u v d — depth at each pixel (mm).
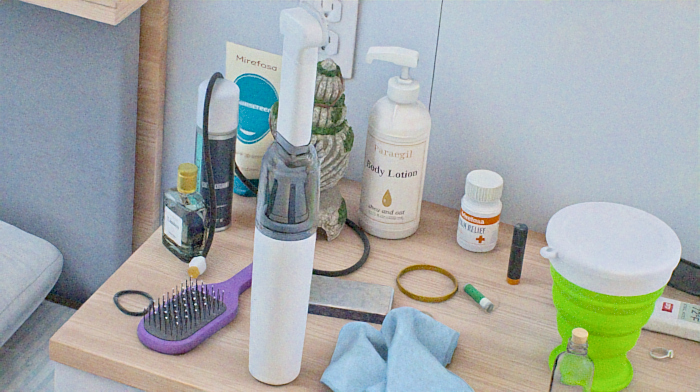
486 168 2059
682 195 1983
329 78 1925
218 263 1947
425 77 2040
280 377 1761
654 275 1723
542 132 2014
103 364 1787
